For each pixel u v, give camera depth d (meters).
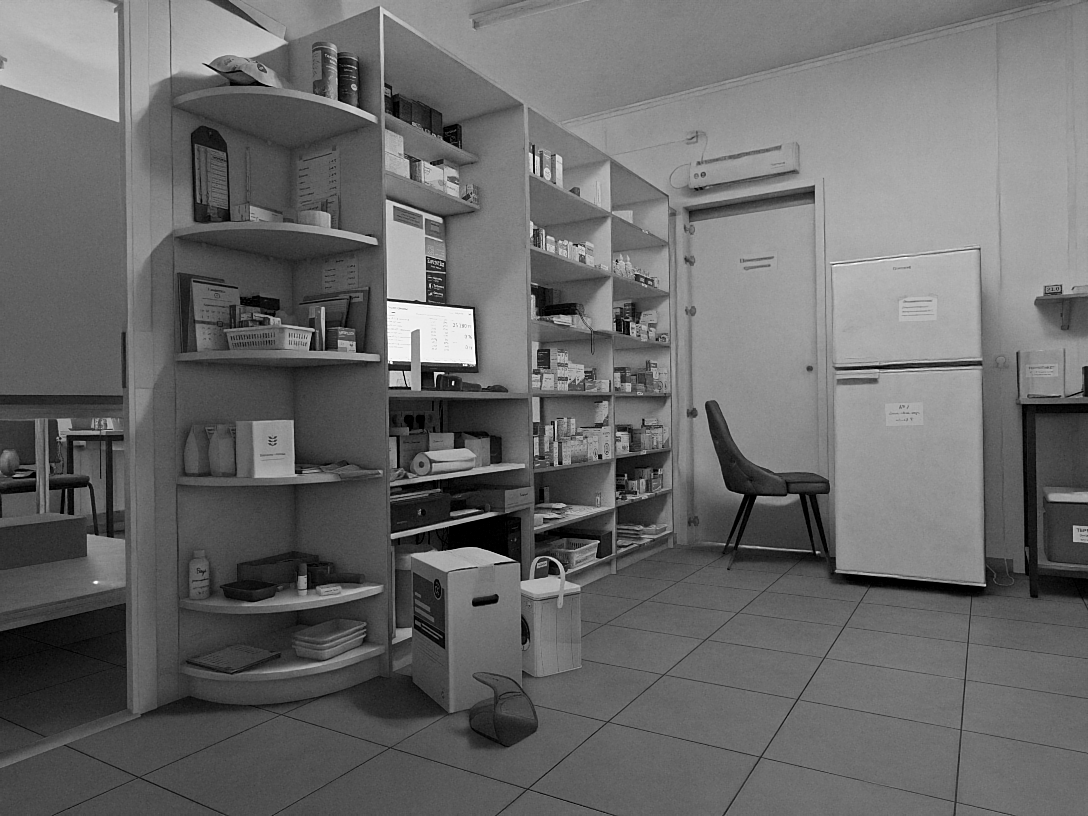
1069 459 3.502
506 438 3.080
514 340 3.056
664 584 3.476
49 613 2.378
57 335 2.385
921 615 2.901
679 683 2.221
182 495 2.170
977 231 3.692
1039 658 2.392
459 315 3.093
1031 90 3.571
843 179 4.017
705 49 3.954
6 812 1.549
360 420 2.359
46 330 2.358
